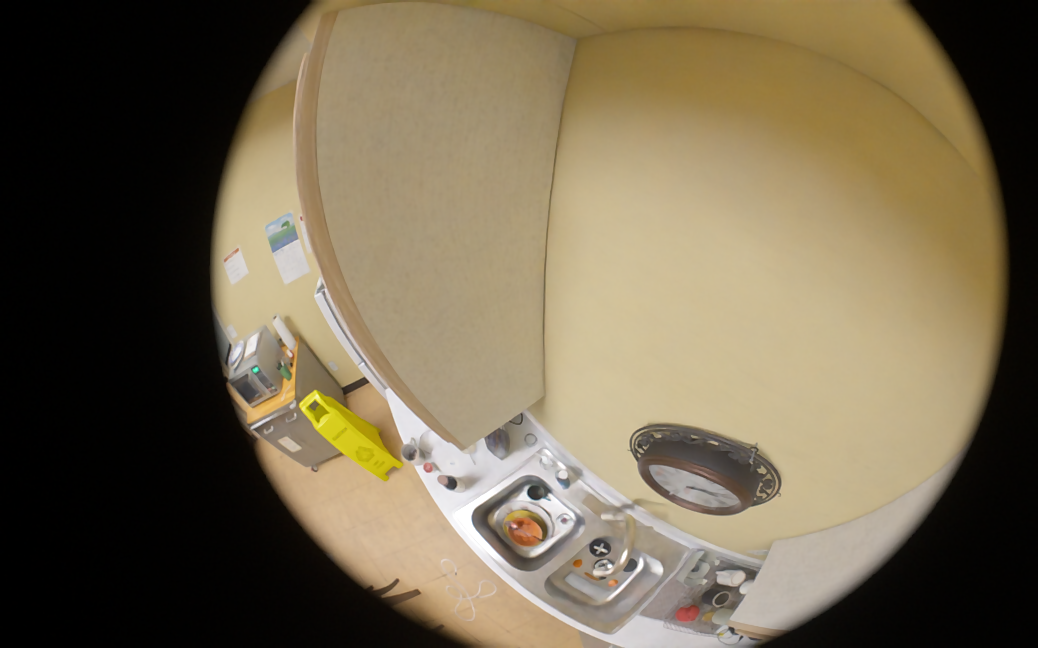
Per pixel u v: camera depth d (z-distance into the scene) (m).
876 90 0.050
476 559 0.470
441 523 0.608
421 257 0.197
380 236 0.148
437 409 0.286
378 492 0.506
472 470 0.600
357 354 0.581
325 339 0.792
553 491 0.696
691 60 0.143
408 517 0.497
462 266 0.247
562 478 0.554
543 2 0.107
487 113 0.181
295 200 0.392
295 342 0.454
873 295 0.104
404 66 0.087
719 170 0.170
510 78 0.175
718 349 0.221
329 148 0.068
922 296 0.063
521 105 0.205
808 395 0.160
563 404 0.542
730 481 0.201
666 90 0.170
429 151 0.155
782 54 0.093
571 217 0.300
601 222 0.271
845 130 0.088
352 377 1.054
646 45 0.158
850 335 0.124
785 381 0.177
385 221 0.147
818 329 0.147
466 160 0.193
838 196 0.111
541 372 0.524
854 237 0.110
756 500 0.215
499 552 0.334
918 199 0.055
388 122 0.107
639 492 0.501
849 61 0.052
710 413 0.251
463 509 0.434
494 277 0.297
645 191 0.222
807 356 0.157
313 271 0.650
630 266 0.264
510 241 0.293
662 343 0.268
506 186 0.248
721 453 0.242
